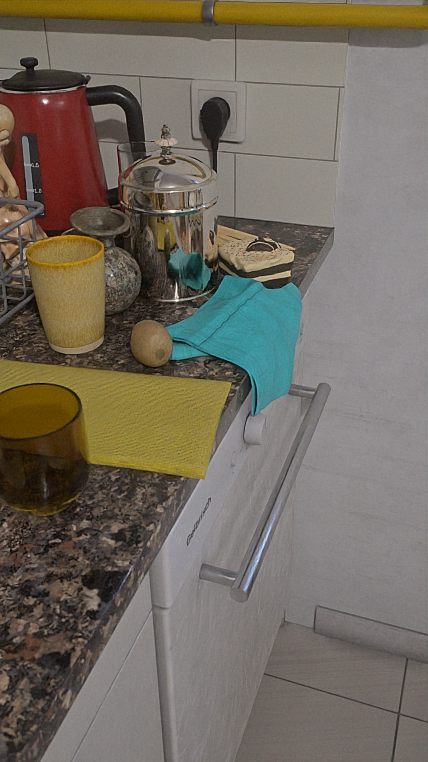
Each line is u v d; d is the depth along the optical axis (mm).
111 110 1136
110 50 1089
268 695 1464
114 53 1089
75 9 1030
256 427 885
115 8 1011
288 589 1501
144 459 631
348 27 934
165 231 852
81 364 780
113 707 665
